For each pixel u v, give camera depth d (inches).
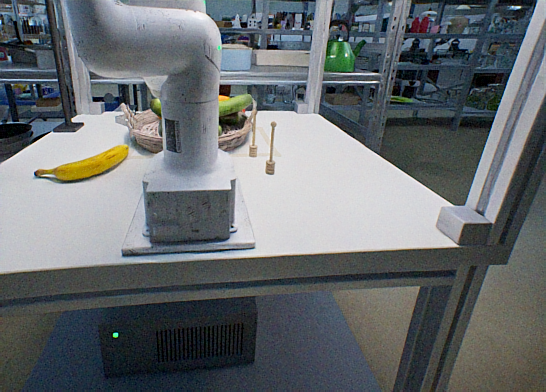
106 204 16.84
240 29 100.94
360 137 112.99
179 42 11.70
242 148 25.82
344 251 13.64
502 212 13.78
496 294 44.87
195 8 15.73
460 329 16.75
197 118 13.23
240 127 30.56
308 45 150.62
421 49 158.02
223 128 30.15
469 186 77.11
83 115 34.81
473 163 91.73
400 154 97.15
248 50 42.38
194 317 23.84
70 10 10.17
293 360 26.54
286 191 18.79
